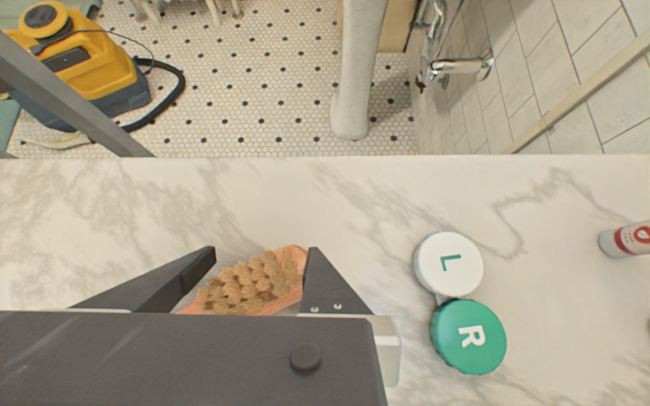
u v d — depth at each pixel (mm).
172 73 1305
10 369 50
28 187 178
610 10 352
